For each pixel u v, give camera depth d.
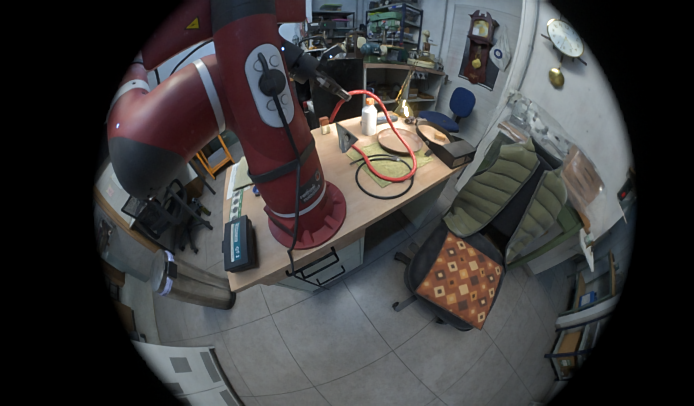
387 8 1.039
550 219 0.310
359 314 0.811
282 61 0.114
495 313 0.713
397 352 0.648
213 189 1.397
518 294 0.756
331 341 0.690
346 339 0.705
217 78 0.084
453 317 0.430
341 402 0.388
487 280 0.469
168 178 0.083
